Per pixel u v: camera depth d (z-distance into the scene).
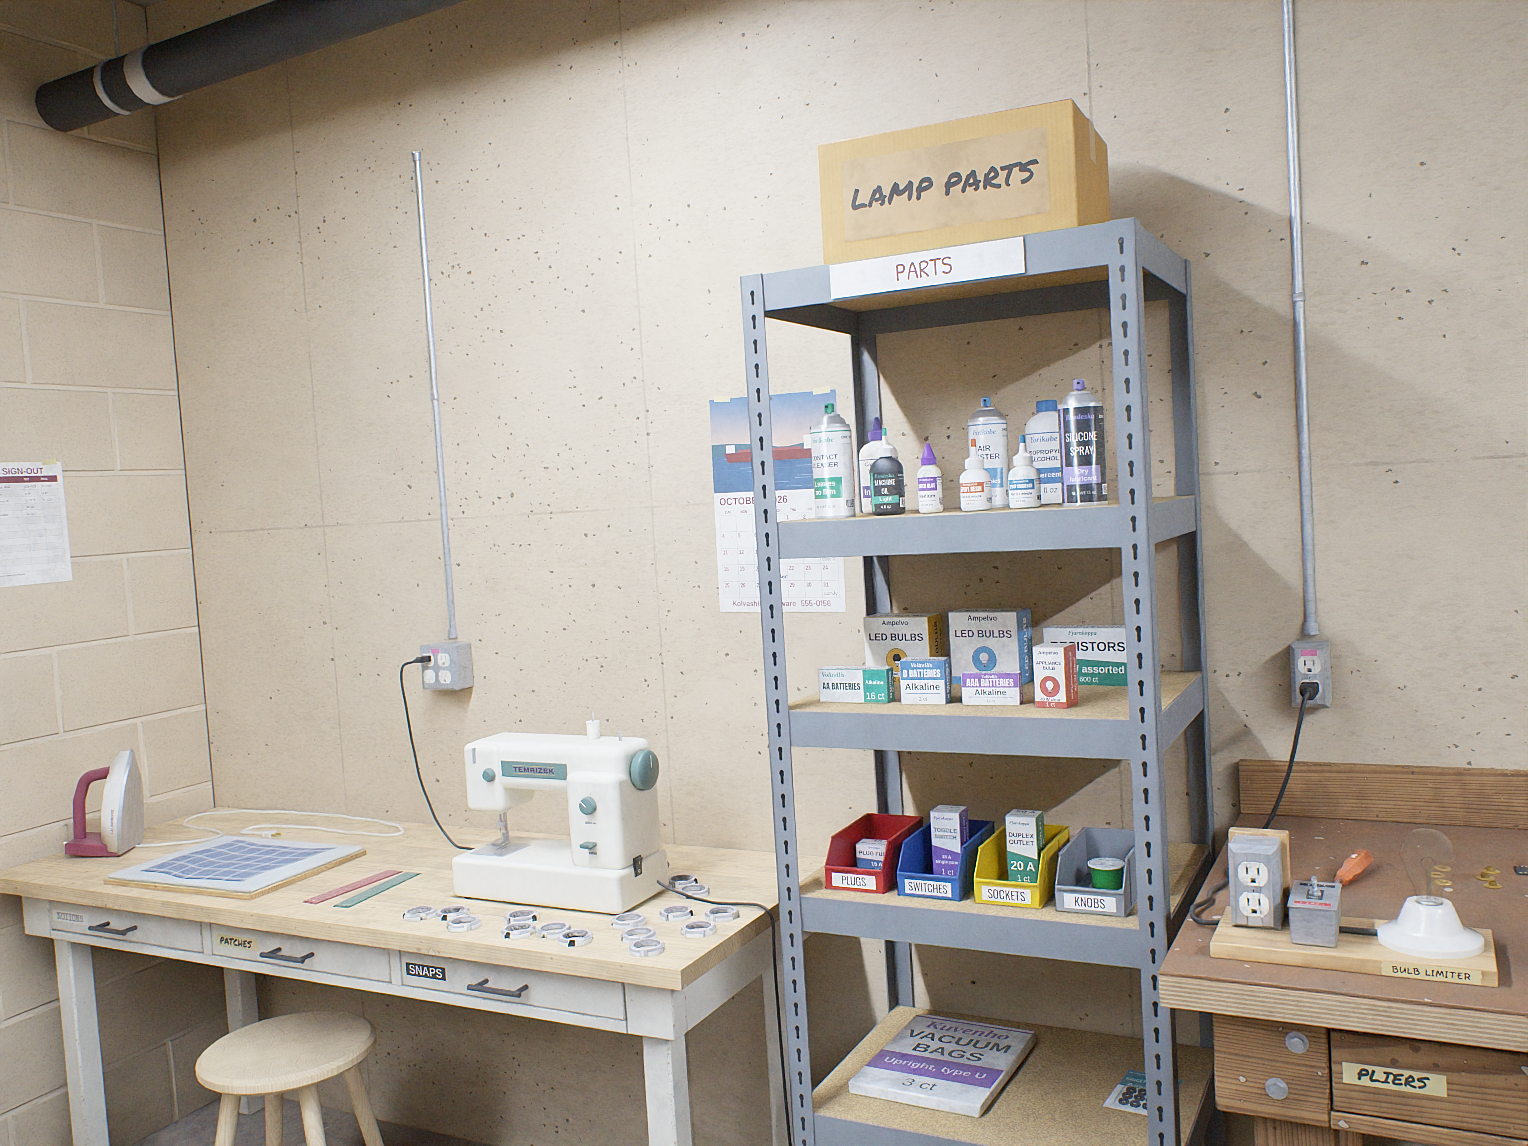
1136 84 2.169
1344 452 2.067
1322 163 2.049
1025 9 2.244
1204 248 2.140
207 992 3.326
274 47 2.611
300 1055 2.430
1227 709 2.181
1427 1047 1.426
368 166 2.954
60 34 3.040
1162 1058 1.812
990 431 2.142
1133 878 1.925
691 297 2.593
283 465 3.152
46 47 3.008
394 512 3.000
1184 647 2.198
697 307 2.589
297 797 3.221
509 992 2.159
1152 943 1.806
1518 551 1.967
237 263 3.170
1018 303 2.278
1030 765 2.347
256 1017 3.263
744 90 2.503
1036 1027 2.354
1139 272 1.758
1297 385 2.086
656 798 2.365
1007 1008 2.404
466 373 2.871
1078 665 2.116
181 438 3.304
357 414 3.029
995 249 1.830
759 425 2.024
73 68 3.067
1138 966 1.821
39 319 2.974
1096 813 2.298
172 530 3.273
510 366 2.813
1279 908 1.558
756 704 2.598
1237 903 1.572
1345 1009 1.415
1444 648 2.024
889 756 2.465
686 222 2.585
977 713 1.916
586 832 2.285
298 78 3.030
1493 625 1.990
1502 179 1.939
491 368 2.838
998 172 1.904
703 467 2.611
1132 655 1.787
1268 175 2.086
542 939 2.164
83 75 2.853
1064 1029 2.338
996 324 2.311
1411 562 2.036
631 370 2.672
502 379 2.826
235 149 3.143
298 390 3.110
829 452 2.059
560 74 2.695
